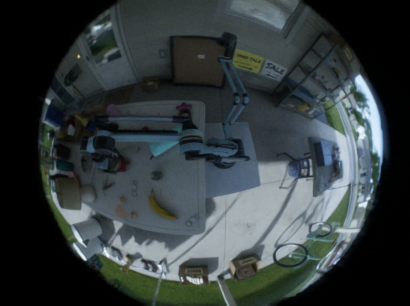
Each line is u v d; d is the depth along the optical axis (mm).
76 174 320
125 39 544
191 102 599
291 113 1787
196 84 1523
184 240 943
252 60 1135
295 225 1151
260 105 1656
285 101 1558
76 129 340
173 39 797
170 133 265
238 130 750
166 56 1060
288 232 1103
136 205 400
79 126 373
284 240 1050
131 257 640
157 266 694
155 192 440
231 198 1182
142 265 598
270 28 564
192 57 1101
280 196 1271
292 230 1118
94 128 411
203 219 439
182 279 544
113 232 730
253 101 1652
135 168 452
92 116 458
